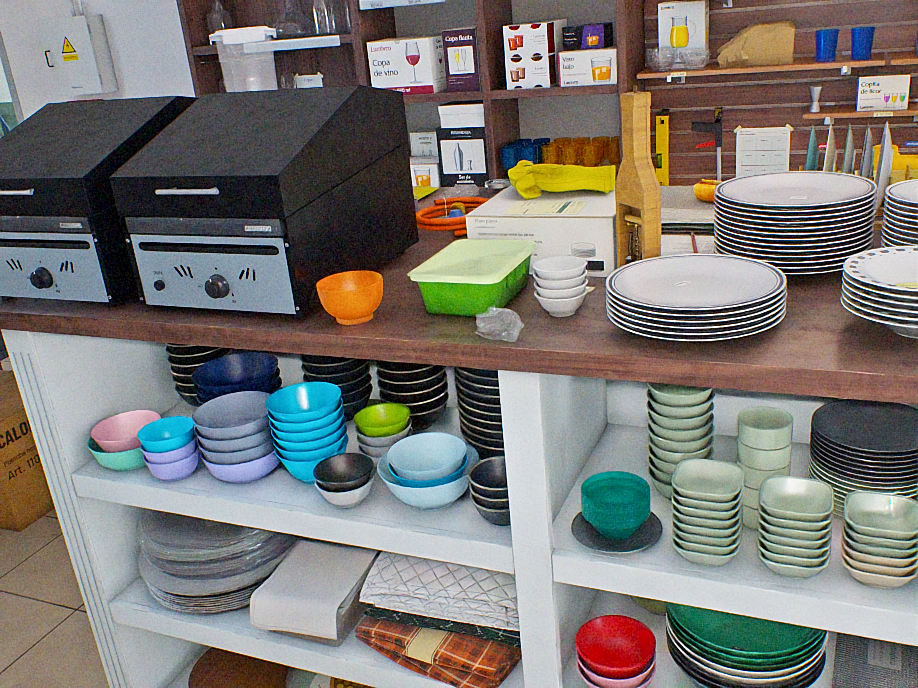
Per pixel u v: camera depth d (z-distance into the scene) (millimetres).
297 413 1874
